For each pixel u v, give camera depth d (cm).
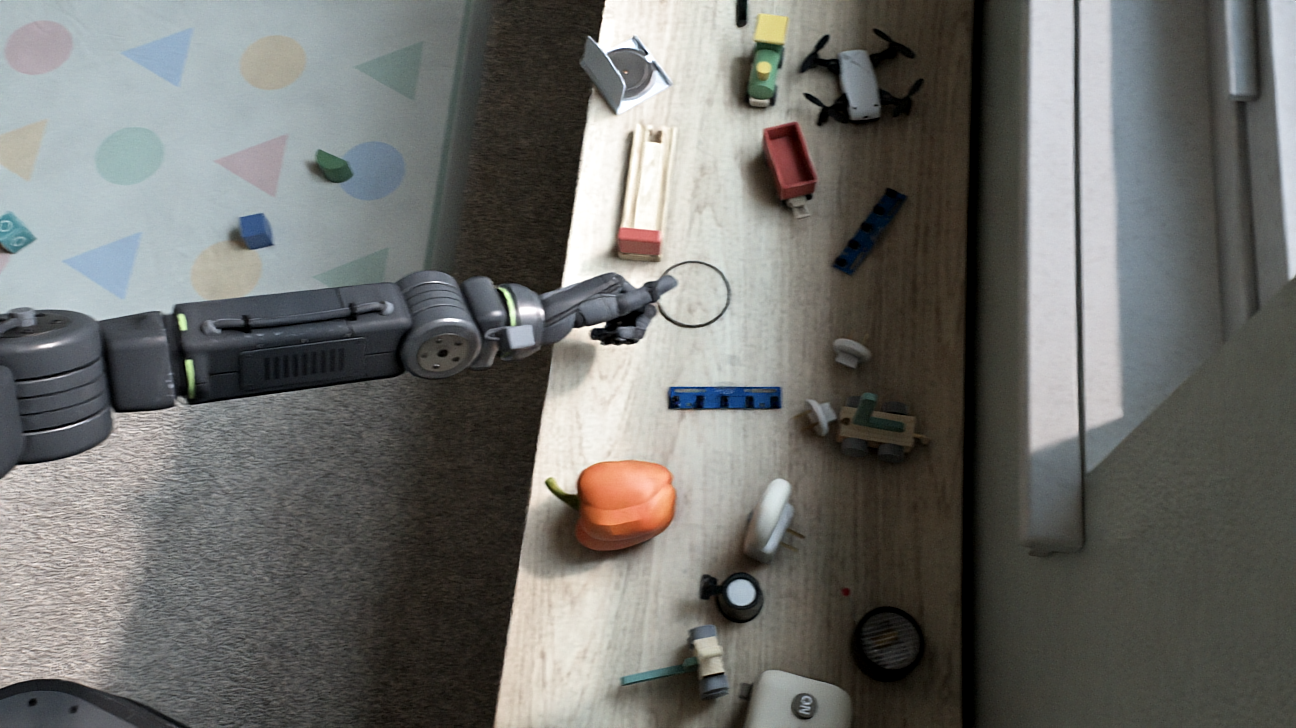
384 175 195.4
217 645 169.0
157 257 191.7
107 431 90.7
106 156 199.1
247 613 170.5
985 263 116.5
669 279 107.5
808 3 129.3
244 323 94.0
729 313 116.2
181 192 195.9
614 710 102.8
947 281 116.3
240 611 170.6
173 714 165.8
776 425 111.7
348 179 195.2
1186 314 83.4
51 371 85.8
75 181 197.6
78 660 169.3
